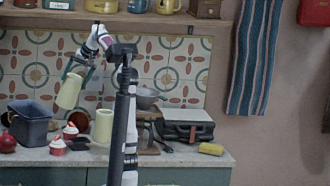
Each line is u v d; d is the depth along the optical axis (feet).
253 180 14.041
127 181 10.315
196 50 13.041
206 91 13.291
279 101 13.713
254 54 13.037
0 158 11.177
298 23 13.200
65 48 12.508
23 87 12.526
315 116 13.967
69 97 11.252
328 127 13.952
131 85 10.162
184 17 12.092
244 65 13.035
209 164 11.936
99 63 12.711
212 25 12.127
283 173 14.146
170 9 12.068
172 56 12.971
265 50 13.107
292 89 13.706
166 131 12.407
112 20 11.730
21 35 12.281
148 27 12.767
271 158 14.000
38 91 12.603
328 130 13.983
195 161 11.866
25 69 12.451
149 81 13.002
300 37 13.458
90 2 11.729
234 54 13.259
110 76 12.818
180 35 12.897
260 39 12.989
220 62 13.241
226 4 12.971
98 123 12.050
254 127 13.743
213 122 12.530
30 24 12.299
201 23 12.075
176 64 13.028
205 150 12.104
